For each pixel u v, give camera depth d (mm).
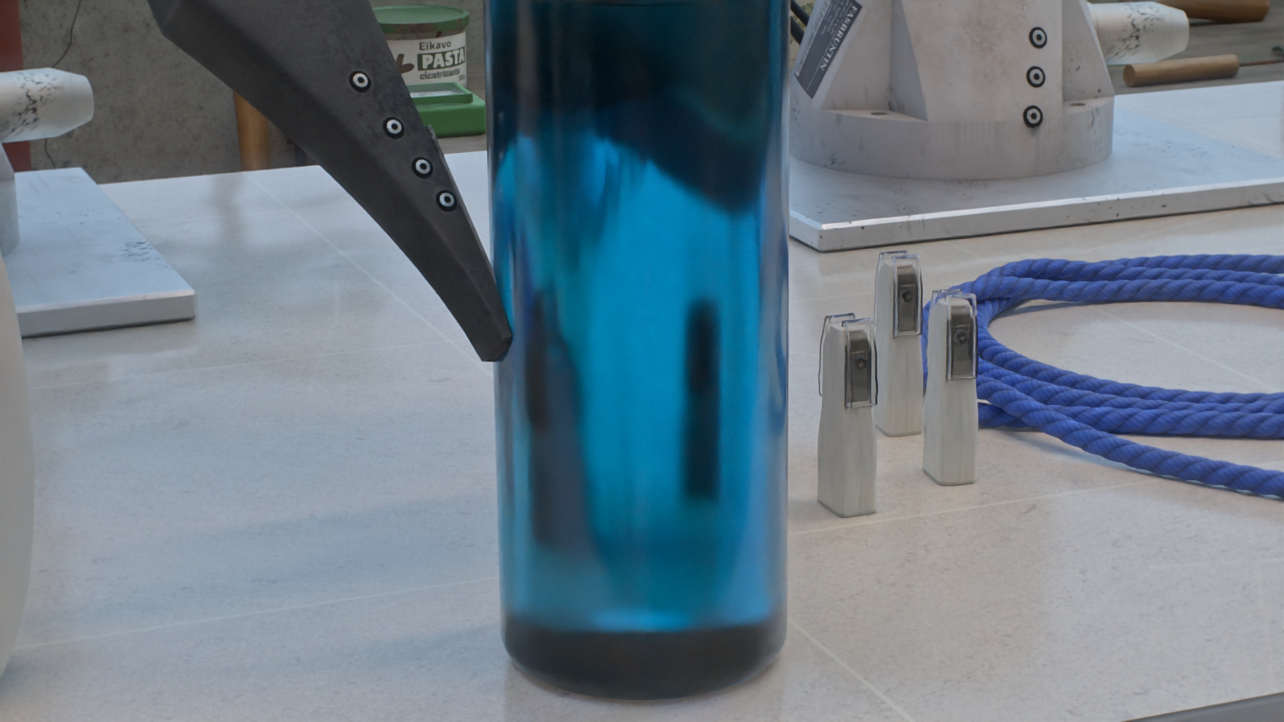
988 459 678
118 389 750
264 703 531
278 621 574
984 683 536
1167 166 980
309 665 550
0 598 525
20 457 524
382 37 531
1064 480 660
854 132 971
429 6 2141
